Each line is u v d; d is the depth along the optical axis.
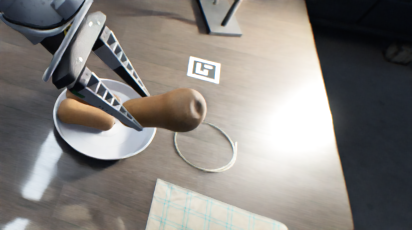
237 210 0.579
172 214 0.571
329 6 2.005
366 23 2.012
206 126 0.698
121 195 0.592
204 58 0.837
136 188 0.602
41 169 0.621
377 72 2.021
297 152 0.662
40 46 0.848
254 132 0.691
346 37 2.238
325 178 0.626
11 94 0.740
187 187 0.606
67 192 0.593
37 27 0.321
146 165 0.633
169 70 0.805
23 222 0.556
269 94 0.762
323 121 0.715
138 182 0.610
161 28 0.912
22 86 0.757
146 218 0.567
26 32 0.334
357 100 1.866
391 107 1.839
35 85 0.760
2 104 0.721
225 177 0.621
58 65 0.357
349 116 1.788
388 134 1.717
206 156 0.650
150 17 0.943
